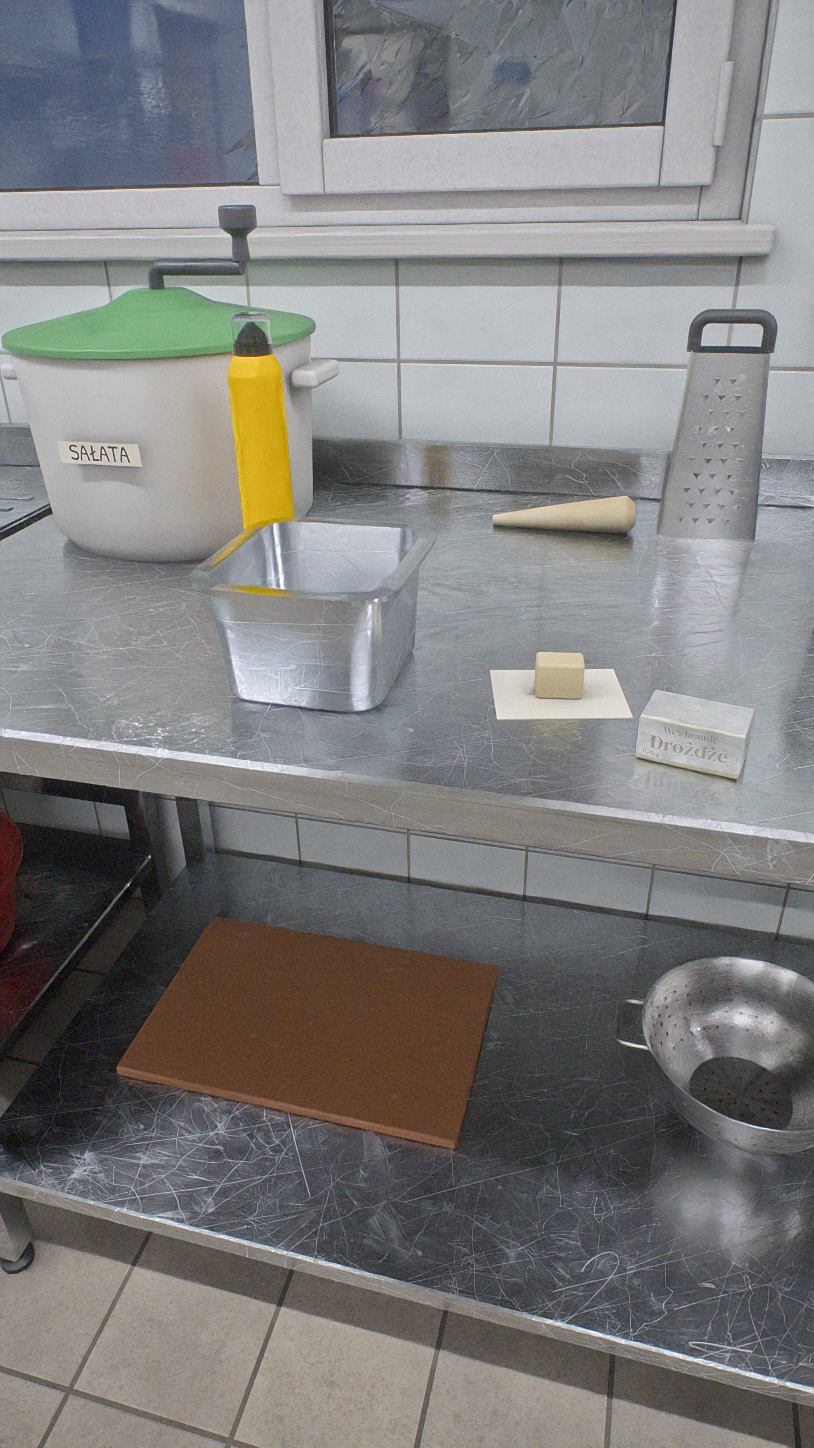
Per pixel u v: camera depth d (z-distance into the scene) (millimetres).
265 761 654
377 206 1241
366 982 1333
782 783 616
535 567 971
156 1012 1293
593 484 1174
